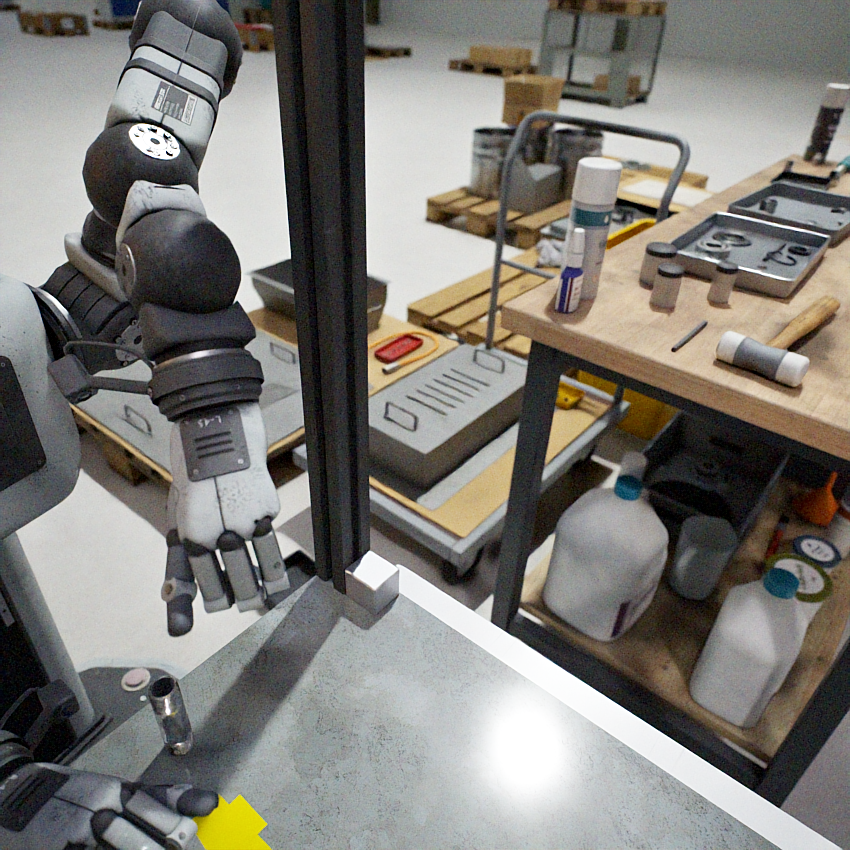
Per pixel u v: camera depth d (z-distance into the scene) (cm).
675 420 183.7
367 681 57.1
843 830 126.2
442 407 178.1
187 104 44.3
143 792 36.9
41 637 95.4
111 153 38.8
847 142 693.7
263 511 36.1
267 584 37.5
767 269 118.2
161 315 37.0
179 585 36.0
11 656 91.8
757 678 112.5
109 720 112.4
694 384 87.1
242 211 422.9
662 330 96.9
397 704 55.4
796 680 129.0
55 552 177.1
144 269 36.7
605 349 93.6
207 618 161.3
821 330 99.0
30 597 91.7
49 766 38.6
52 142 557.1
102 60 999.3
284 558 171.8
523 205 391.4
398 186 484.9
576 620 135.6
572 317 99.3
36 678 96.9
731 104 878.1
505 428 191.8
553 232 366.4
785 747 107.3
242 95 785.4
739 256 123.2
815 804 130.1
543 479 174.5
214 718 53.8
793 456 177.8
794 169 185.4
